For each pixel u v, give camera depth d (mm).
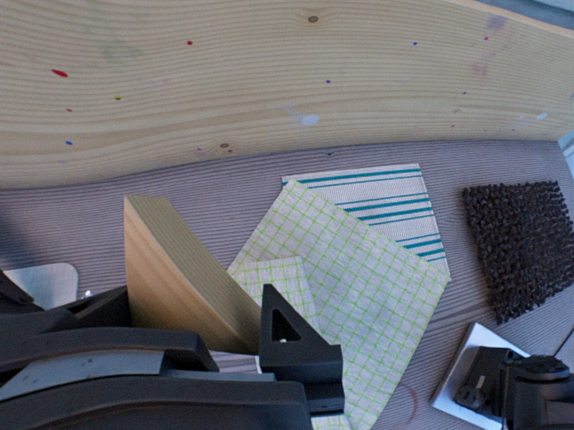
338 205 434
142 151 338
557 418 199
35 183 326
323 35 255
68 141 270
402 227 445
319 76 311
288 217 411
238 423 61
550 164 584
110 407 57
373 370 366
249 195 412
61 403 57
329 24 242
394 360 377
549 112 477
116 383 61
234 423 61
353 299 392
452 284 434
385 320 394
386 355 377
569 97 429
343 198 440
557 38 287
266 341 107
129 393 59
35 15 166
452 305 423
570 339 448
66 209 334
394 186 465
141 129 297
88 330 72
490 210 476
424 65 323
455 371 372
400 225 445
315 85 324
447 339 403
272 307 123
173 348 73
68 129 255
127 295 113
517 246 455
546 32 276
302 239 405
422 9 239
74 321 80
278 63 276
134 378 63
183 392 62
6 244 306
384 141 487
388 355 378
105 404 57
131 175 377
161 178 389
